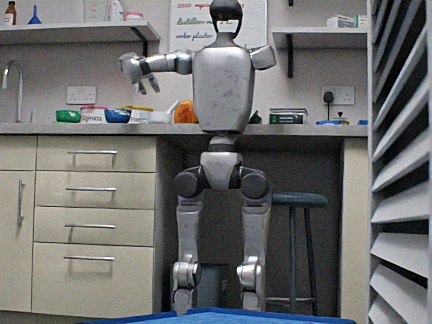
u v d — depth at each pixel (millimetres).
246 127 2728
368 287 1003
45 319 2875
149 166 2806
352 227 2679
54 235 2834
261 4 3368
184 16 3414
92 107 3173
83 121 3187
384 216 821
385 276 854
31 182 2868
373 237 1004
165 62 2516
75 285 2804
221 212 3316
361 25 3091
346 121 3045
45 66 3501
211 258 3303
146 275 2769
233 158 2447
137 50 3442
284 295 3242
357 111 3272
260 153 3316
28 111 3491
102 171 2838
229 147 2476
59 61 3493
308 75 3318
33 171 2871
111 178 2823
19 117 3409
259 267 2418
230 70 2458
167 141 3015
